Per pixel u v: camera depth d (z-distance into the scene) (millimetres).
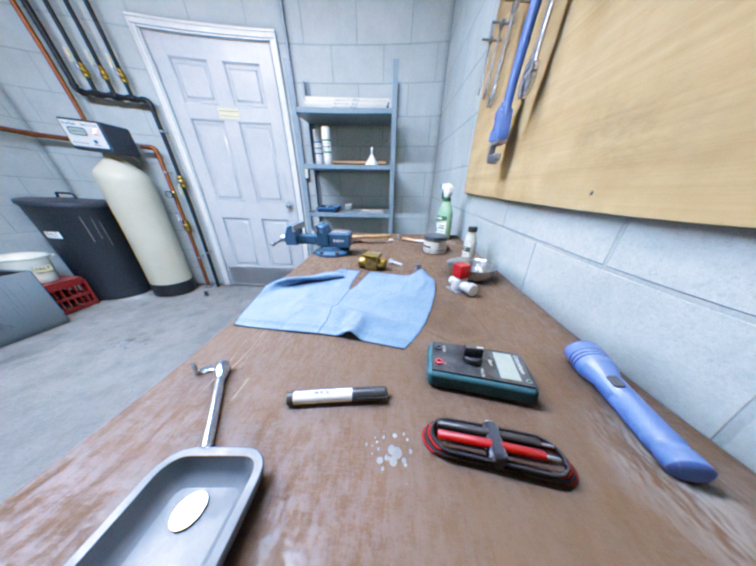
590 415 321
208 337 1929
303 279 677
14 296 1903
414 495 236
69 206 2154
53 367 1678
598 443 290
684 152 322
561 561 207
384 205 2374
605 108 432
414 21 1846
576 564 207
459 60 1538
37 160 2362
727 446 298
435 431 292
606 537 222
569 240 506
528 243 646
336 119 1930
